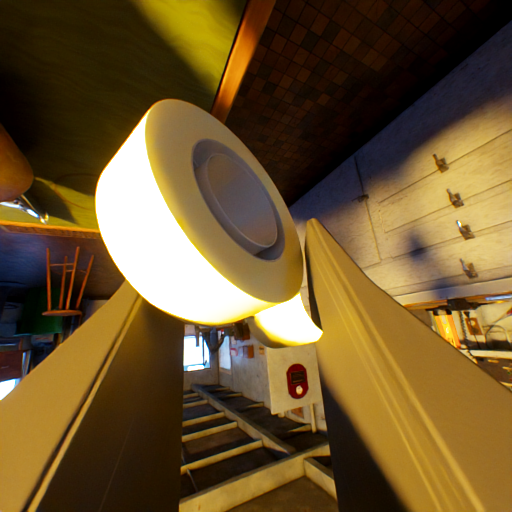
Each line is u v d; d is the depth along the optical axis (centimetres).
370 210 134.6
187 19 15.5
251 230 7.6
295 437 298.4
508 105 86.2
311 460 223.1
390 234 123.2
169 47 16.9
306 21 86.9
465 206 95.7
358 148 149.1
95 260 314.1
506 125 86.3
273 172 168.9
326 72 104.5
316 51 96.3
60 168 27.4
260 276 5.1
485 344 161.3
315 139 141.8
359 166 142.9
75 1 14.4
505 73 87.5
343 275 5.1
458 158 98.4
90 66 17.7
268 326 6.8
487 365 144.7
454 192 98.5
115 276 398.4
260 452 269.8
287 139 140.0
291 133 135.9
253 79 104.7
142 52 17.1
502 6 88.0
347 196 148.3
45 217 35.6
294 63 99.9
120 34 16.0
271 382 270.5
